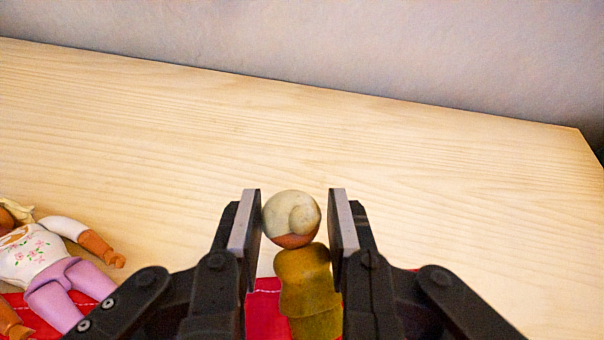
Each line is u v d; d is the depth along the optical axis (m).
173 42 0.266
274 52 0.264
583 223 0.226
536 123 0.290
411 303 0.081
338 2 0.225
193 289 0.080
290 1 0.228
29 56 0.263
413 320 0.084
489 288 0.188
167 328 0.085
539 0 0.210
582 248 0.213
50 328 0.149
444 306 0.075
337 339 0.161
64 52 0.272
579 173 0.257
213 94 0.262
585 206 0.236
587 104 0.274
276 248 0.187
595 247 0.215
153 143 0.224
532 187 0.241
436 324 0.082
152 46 0.271
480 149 0.260
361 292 0.079
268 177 0.218
